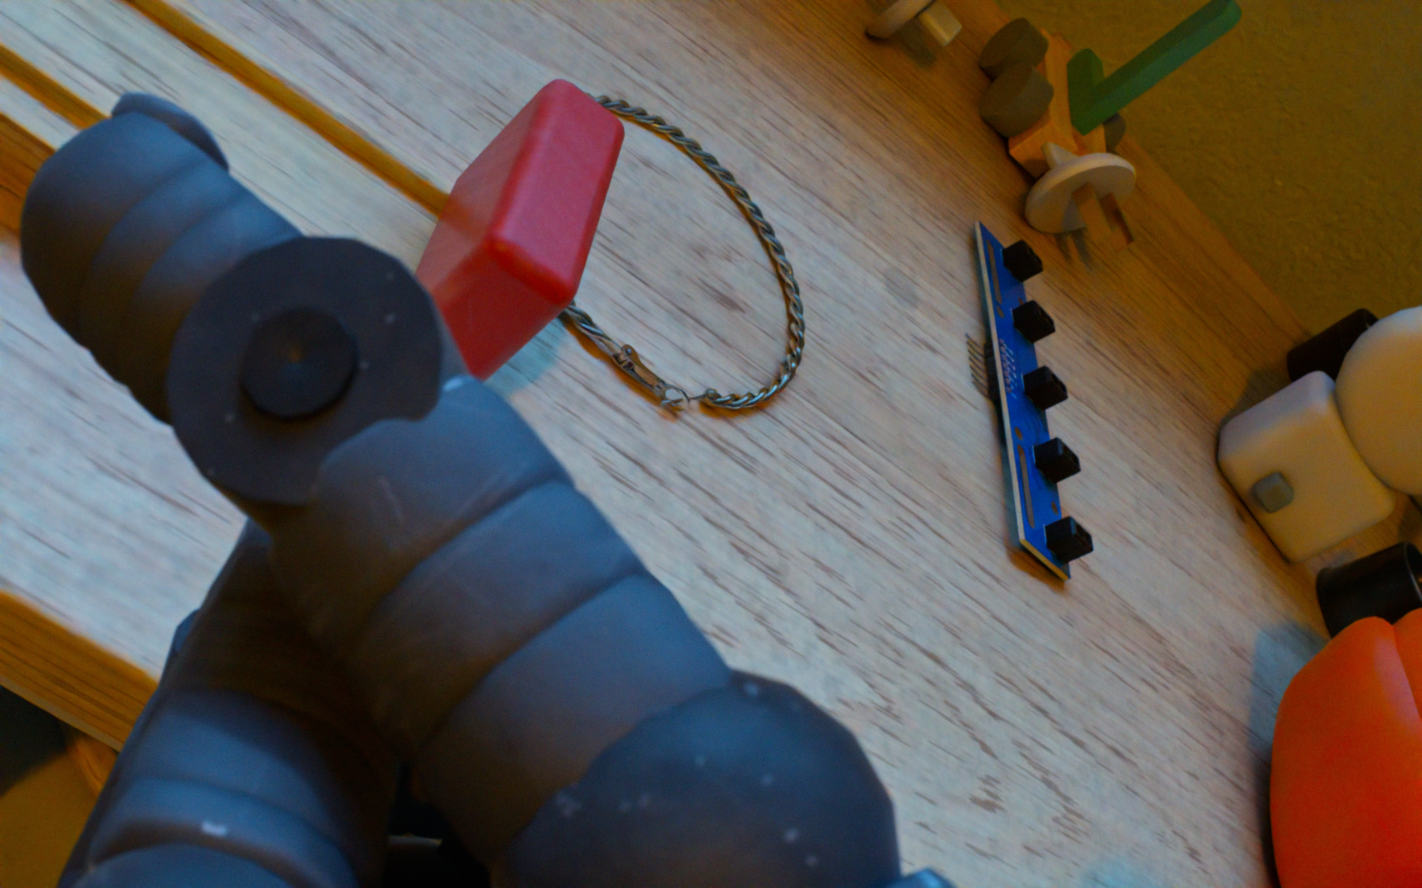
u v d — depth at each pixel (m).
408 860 0.103
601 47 0.268
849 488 0.251
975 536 0.273
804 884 0.052
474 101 0.232
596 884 0.052
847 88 0.336
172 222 0.065
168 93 0.168
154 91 0.167
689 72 0.286
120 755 0.080
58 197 0.066
